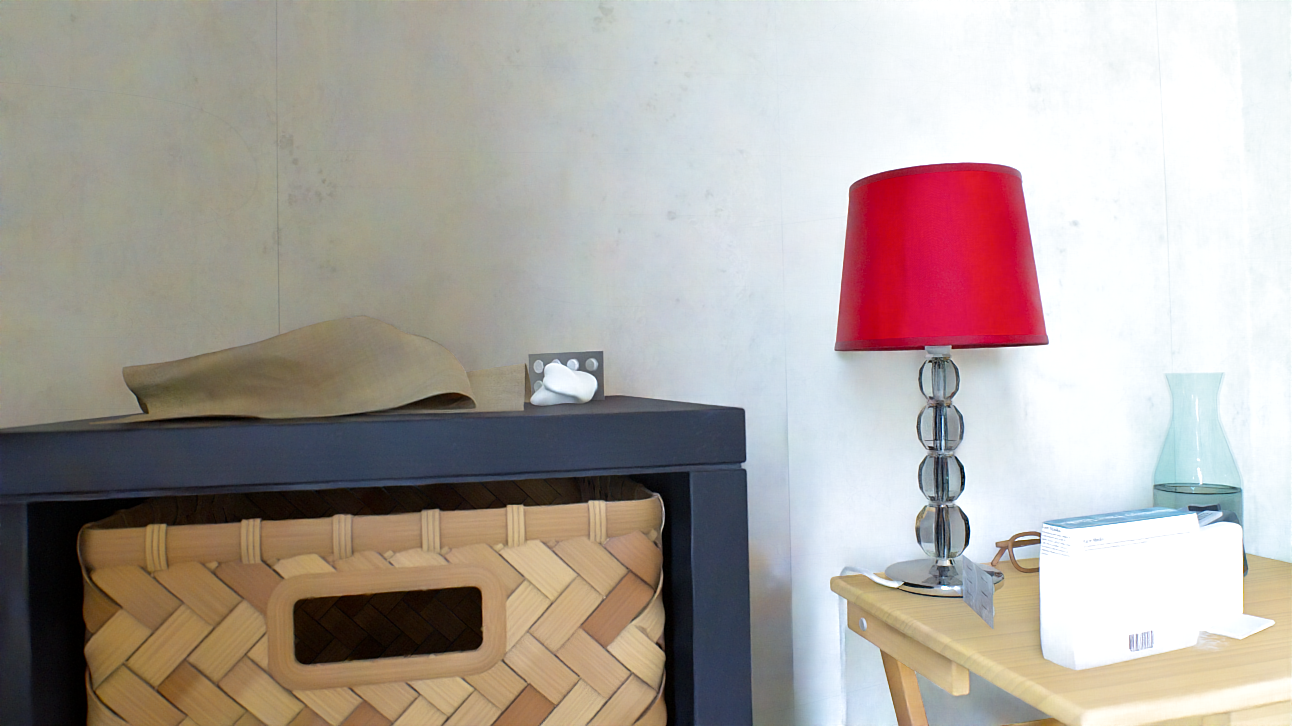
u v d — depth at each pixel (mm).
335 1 888
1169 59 1128
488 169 921
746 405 983
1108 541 580
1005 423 1059
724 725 493
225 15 863
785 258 997
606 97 952
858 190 799
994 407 1056
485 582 470
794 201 1001
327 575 452
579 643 483
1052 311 1078
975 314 722
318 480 446
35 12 823
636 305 956
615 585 490
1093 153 1097
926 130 1042
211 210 858
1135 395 1104
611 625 488
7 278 814
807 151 1006
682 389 966
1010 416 1061
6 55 816
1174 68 1130
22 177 818
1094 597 574
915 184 748
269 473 440
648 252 960
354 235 889
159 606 433
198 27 857
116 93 839
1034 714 1062
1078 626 569
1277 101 1099
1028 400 1067
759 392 986
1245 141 1149
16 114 818
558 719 480
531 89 933
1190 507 814
